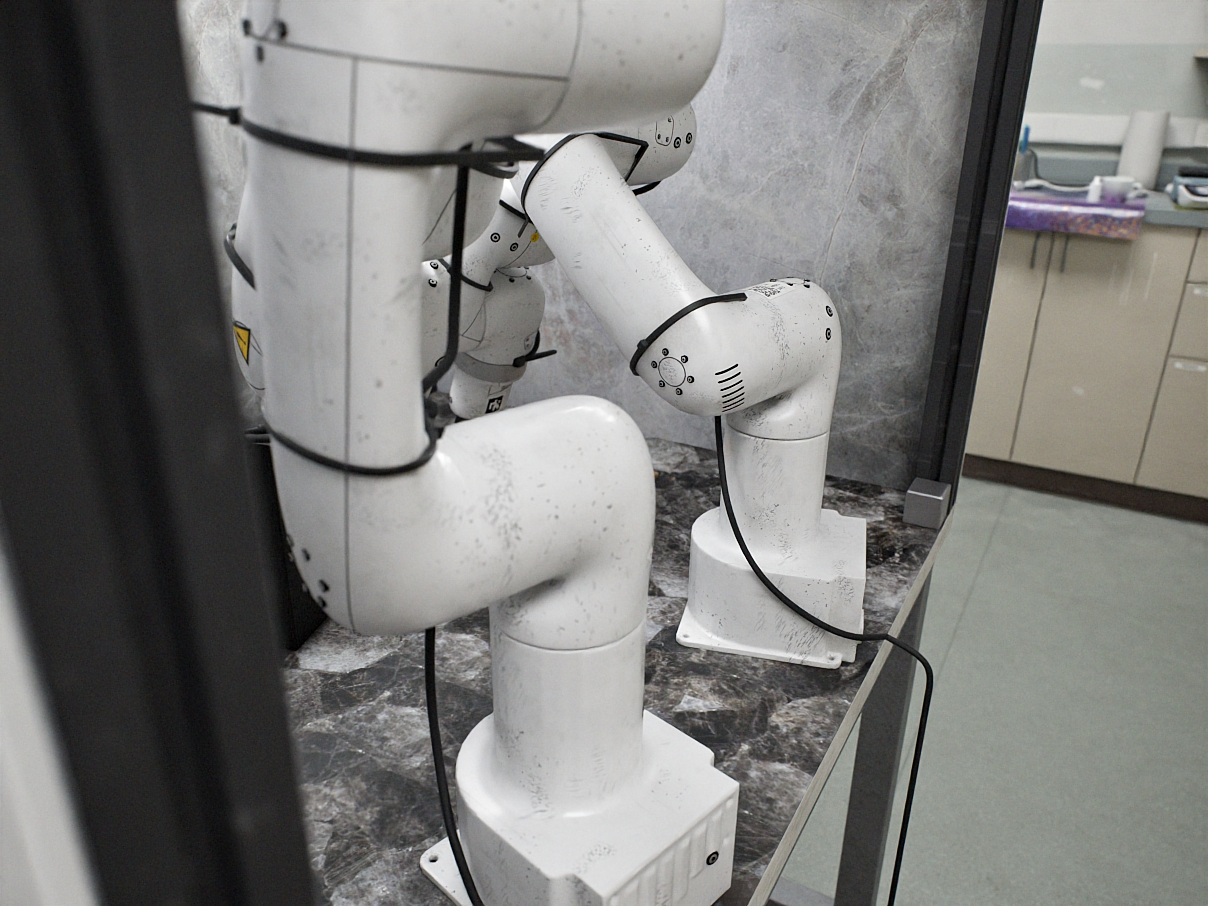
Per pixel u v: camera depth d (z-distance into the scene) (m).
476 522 0.367
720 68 0.962
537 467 0.390
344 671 0.708
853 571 0.704
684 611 0.780
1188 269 2.555
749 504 0.711
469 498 0.367
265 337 0.322
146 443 0.134
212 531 0.142
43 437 0.116
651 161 0.700
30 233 0.110
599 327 1.141
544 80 0.301
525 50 0.288
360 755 0.622
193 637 0.146
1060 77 3.020
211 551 0.143
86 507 0.123
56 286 0.115
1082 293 2.686
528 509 0.382
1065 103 3.038
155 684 0.149
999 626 2.259
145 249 0.123
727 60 0.955
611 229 0.605
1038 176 3.027
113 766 0.135
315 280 0.290
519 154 0.314
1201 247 2.508
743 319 0.602
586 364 1.169
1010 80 0.802
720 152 0.992
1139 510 2.858
